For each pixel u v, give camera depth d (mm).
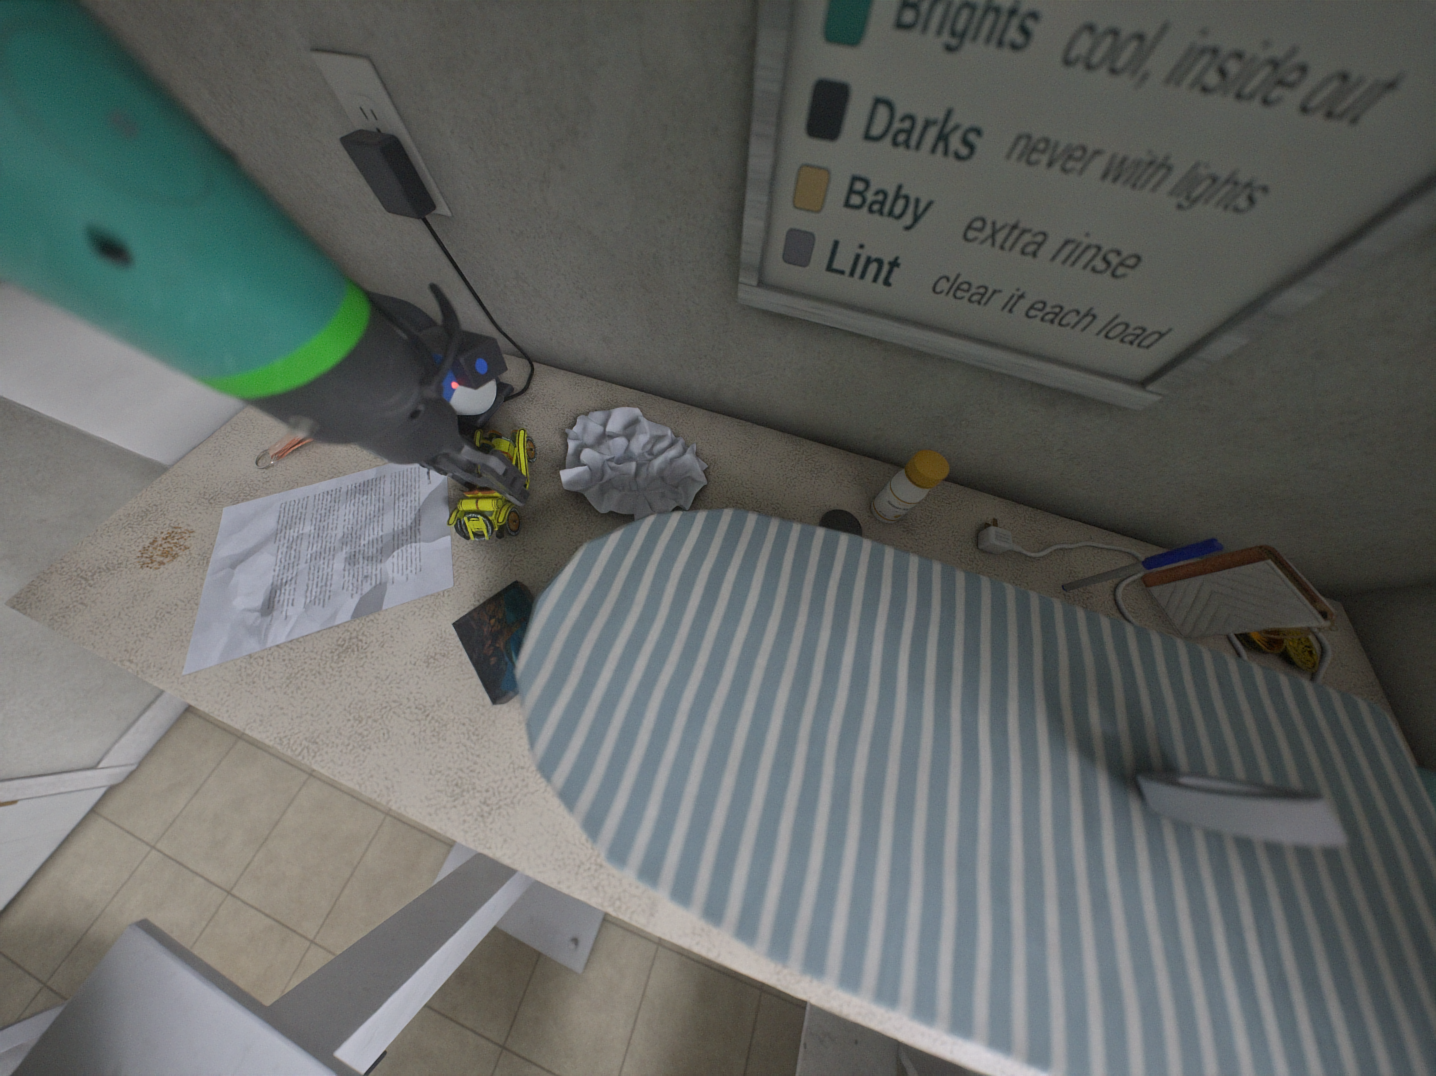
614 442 451
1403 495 303
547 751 222
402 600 367
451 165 333
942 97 201
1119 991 182
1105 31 165
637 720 233
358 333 196
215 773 984
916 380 375
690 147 266
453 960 528
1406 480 292
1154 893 201
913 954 186
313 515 406
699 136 259
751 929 189
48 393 350
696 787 217
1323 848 213
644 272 369
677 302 388
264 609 356
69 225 112
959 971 184
